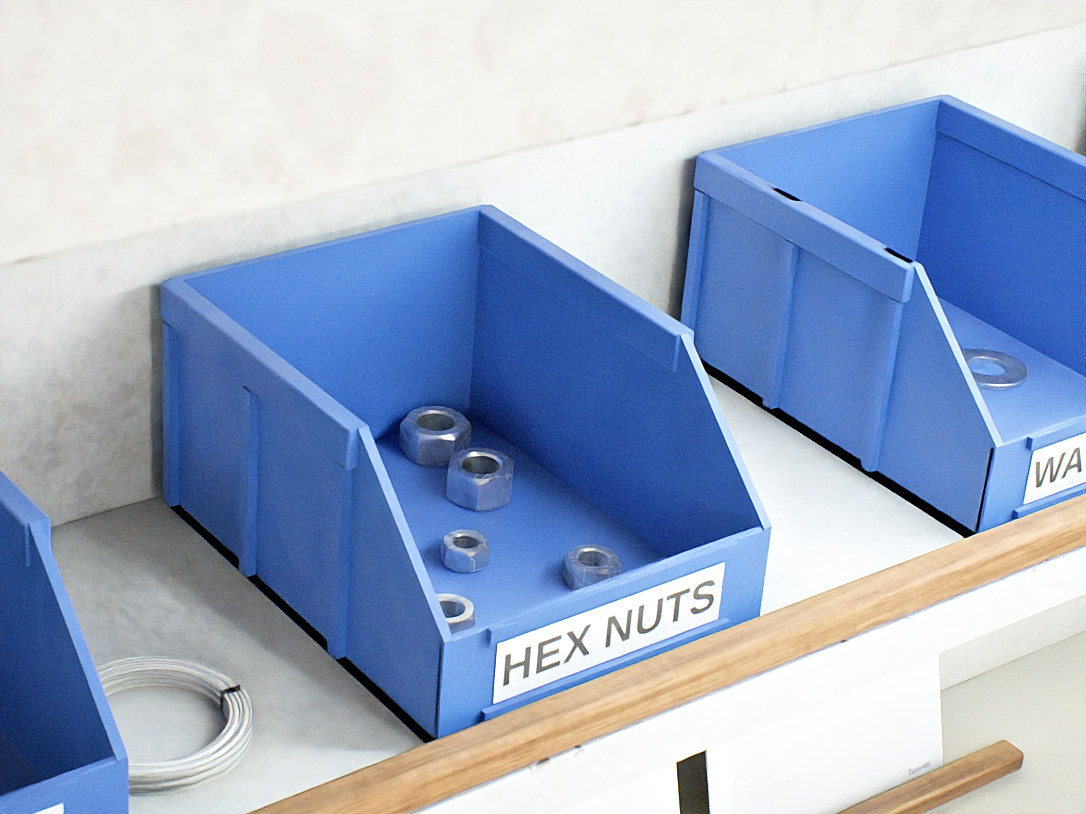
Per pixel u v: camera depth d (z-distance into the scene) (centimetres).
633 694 62.2
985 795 95.7
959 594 69.5
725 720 65.0
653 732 63.3
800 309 75.9
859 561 70.7
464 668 60.4
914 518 73.1
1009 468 71.1
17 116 27.0
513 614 60.8
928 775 95.1
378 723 62.1
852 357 74.4
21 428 67.3
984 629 70.8
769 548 71.0
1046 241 81.2
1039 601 71.9
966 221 84.0
